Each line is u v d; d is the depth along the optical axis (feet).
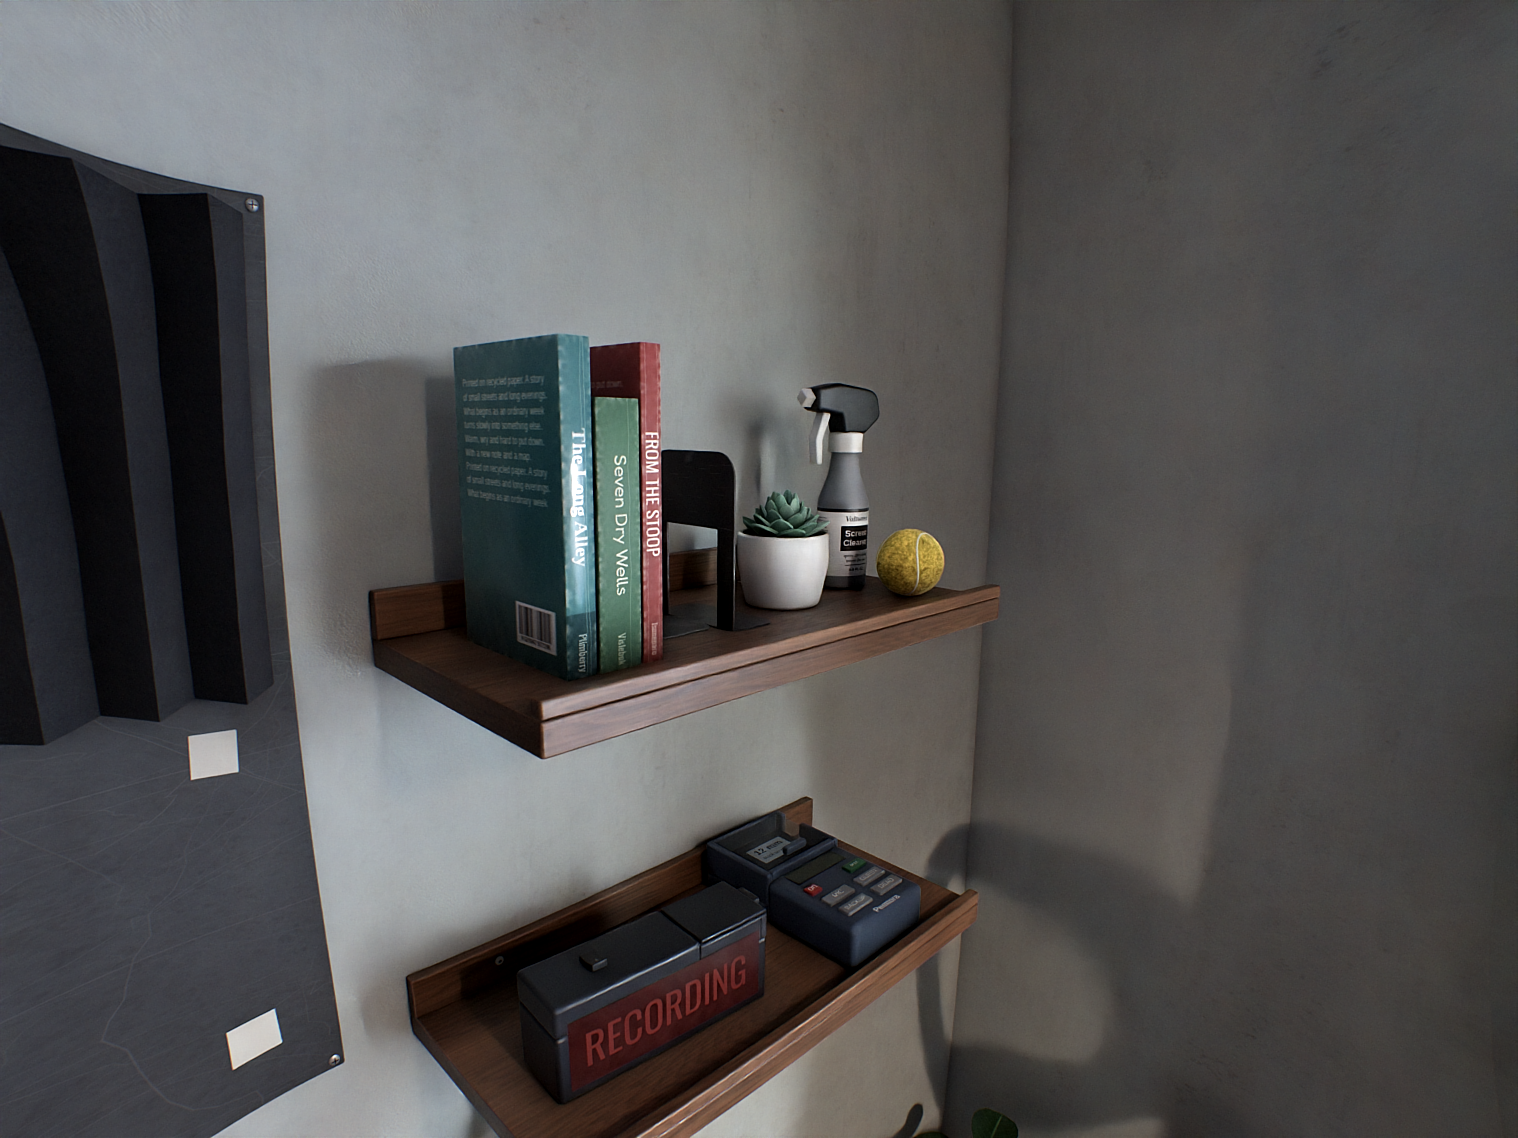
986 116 3.571
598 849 2.572
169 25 1.541
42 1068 1.609
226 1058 1.805
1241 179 3.078
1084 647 3.790
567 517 1.612
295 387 1.776
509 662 1.794
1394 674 2.921
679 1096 1.870
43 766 1.507
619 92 2.249
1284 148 2.965
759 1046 2.043
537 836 2.401
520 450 1.690
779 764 3.153
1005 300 3.860
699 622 2.163
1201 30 3.110
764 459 2.865
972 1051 4.495
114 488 1.422
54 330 1.384
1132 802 3.709
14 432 1.339
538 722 1.441
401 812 2.090
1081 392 3.659
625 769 2.606
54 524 1.408
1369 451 2.898
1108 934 3.855
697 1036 2.128
